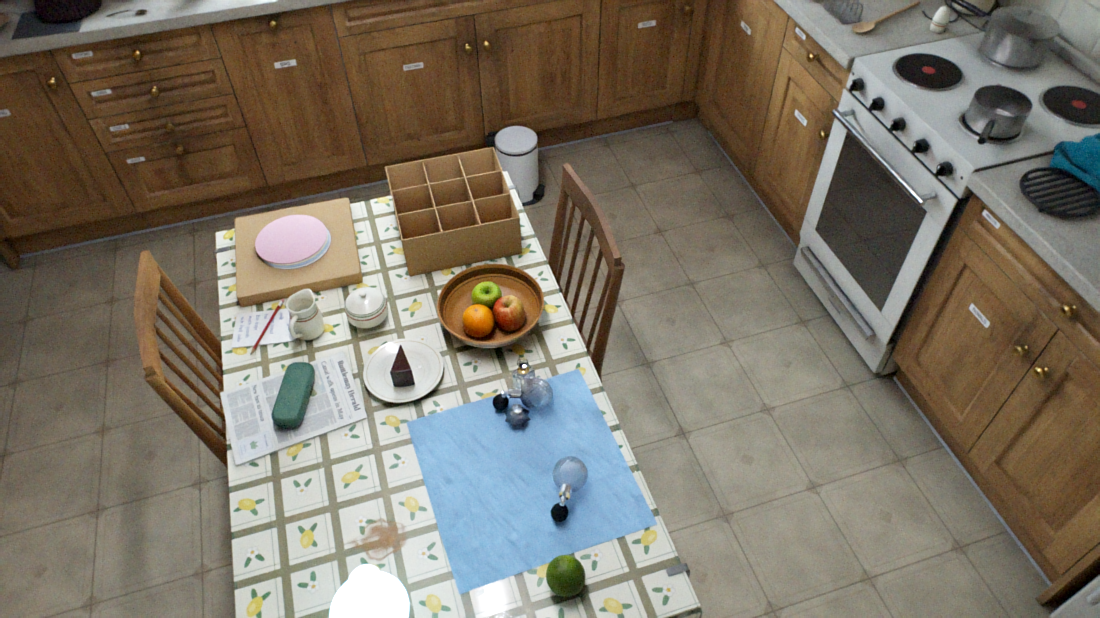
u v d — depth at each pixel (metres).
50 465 2.505
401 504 1.574
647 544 1.510
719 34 3.147
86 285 3.026
